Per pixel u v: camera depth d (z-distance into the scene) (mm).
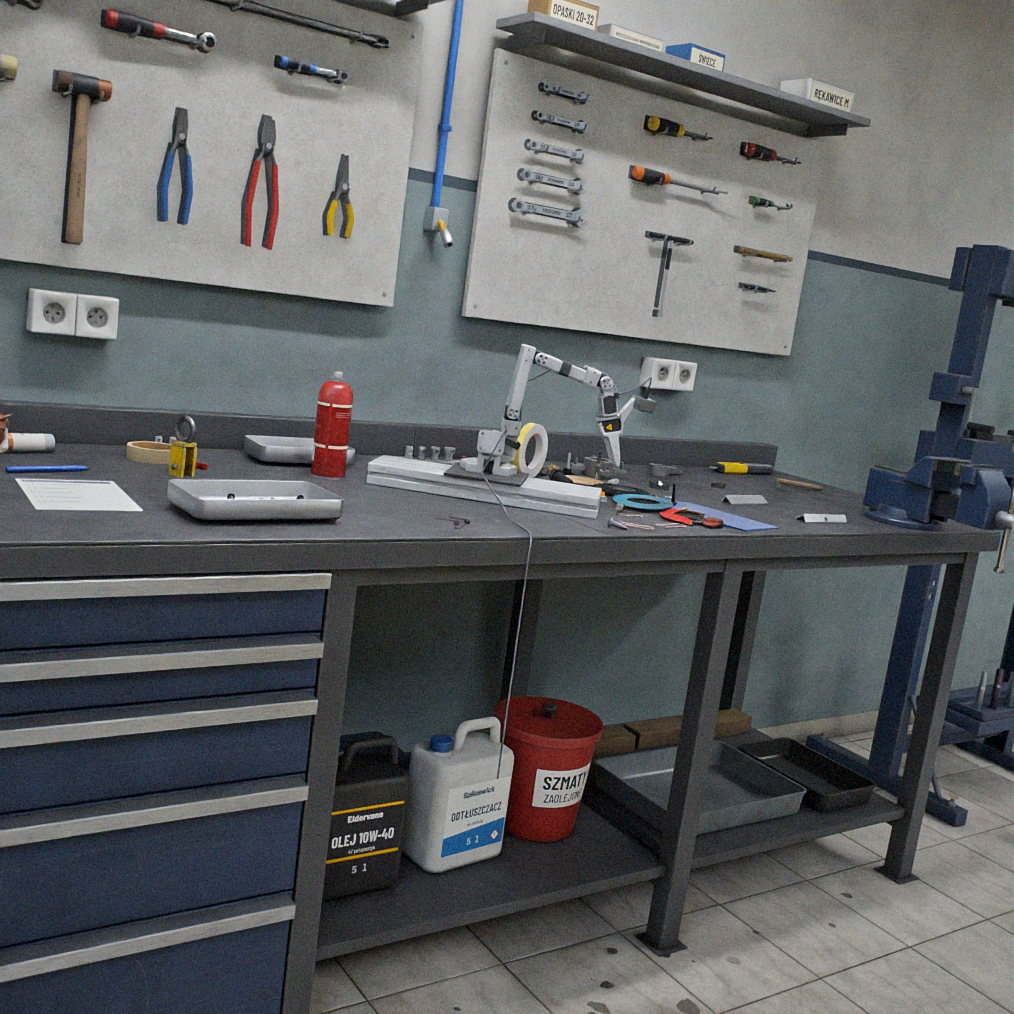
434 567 1817
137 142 2077
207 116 2137
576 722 2374
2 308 2045
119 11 2011
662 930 2336
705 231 2898
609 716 3143
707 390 3076
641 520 2156
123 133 2060
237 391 2329
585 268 2711
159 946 1647
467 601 2779
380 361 2498
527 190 2571
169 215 2139
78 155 1996
